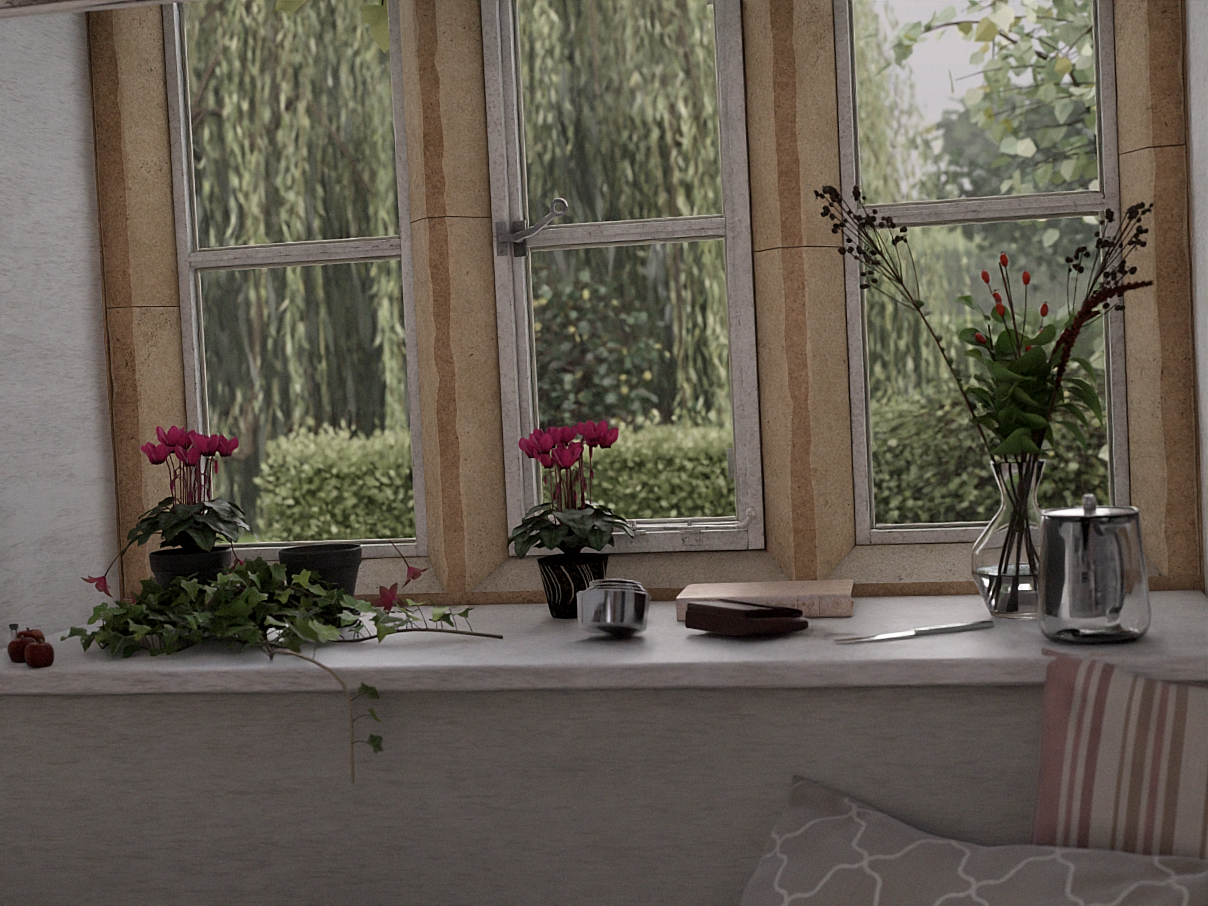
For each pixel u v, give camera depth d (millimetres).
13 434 2460
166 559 2484
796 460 2519
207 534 2468
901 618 2288
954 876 1834
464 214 2621
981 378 2221
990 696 2007
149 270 2733
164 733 2216
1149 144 2399
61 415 2589
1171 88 2388
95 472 2676
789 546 2532
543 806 2121
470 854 2143
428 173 2605
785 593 2342
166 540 2495
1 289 2447
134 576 2736
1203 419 2342
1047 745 1931
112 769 2233
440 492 2629
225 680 2152
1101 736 1905
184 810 2216
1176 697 1896
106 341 2722
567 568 2413
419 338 2677
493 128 2642
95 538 2672
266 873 2198
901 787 2033
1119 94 2463
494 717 2127
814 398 2513
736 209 2576
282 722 2183
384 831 2164
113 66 2696
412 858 2158
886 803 2037
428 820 2151
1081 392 2198
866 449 2589
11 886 2271
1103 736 1904
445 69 2597
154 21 2744
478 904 2144
